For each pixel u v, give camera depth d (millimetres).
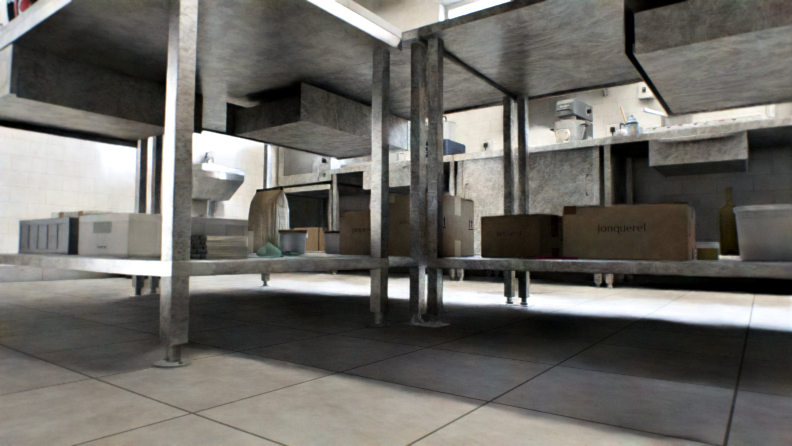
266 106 2093
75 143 3457
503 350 1149
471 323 1565
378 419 678
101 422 652
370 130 2259
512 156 2135
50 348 1119
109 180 3636
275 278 3789
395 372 938
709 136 2688
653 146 2879
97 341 1210
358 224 2134
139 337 1272
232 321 1567
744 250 1393
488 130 4255
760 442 596
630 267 1193
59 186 3371
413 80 1586
